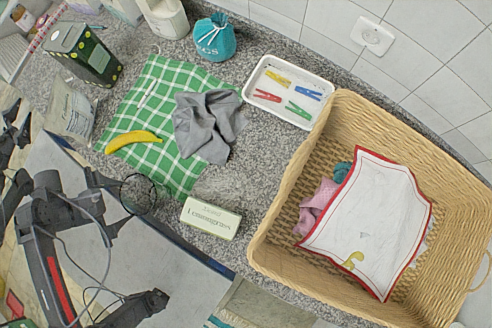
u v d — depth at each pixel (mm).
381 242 588
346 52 593
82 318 1425
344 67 653
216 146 659
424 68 465
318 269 636
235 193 678
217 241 659
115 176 687
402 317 492
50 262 323
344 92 490
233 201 675
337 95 490
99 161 694
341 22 507
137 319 501
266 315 1452
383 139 558
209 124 662
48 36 507
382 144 579
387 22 426
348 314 621
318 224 608
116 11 706
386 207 599
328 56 652
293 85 718
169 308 702
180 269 723
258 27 678
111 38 762
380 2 392
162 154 695
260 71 717
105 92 729
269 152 693
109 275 716
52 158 779
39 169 774
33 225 307
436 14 329
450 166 484
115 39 761
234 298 1472
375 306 497
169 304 704
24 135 540
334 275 633
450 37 348
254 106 714
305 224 627
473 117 466
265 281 641
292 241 649
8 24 927
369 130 563
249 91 711
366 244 595
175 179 683
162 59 739
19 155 1629
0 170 534
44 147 787
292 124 705
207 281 717
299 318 1445
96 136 706
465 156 607
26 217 314
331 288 509
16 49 930
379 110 483
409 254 584
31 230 308
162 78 730
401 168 609
